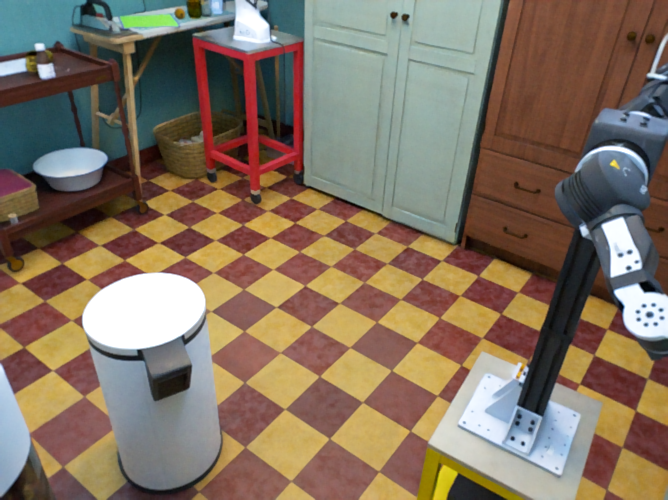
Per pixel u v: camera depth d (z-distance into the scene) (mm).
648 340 689
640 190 800
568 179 849
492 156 2487
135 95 3257
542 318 2401
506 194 2527
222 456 1774
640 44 1972
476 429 1310
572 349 2249
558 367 1177
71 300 2375
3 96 2207
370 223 3002
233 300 2417
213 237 2825
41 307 2331
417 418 1928
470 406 1366
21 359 2086
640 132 876
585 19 2043
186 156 3230
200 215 3000
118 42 2613
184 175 3339
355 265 2671
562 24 2095
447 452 1266
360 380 2062
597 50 2062
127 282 1530
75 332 2215
